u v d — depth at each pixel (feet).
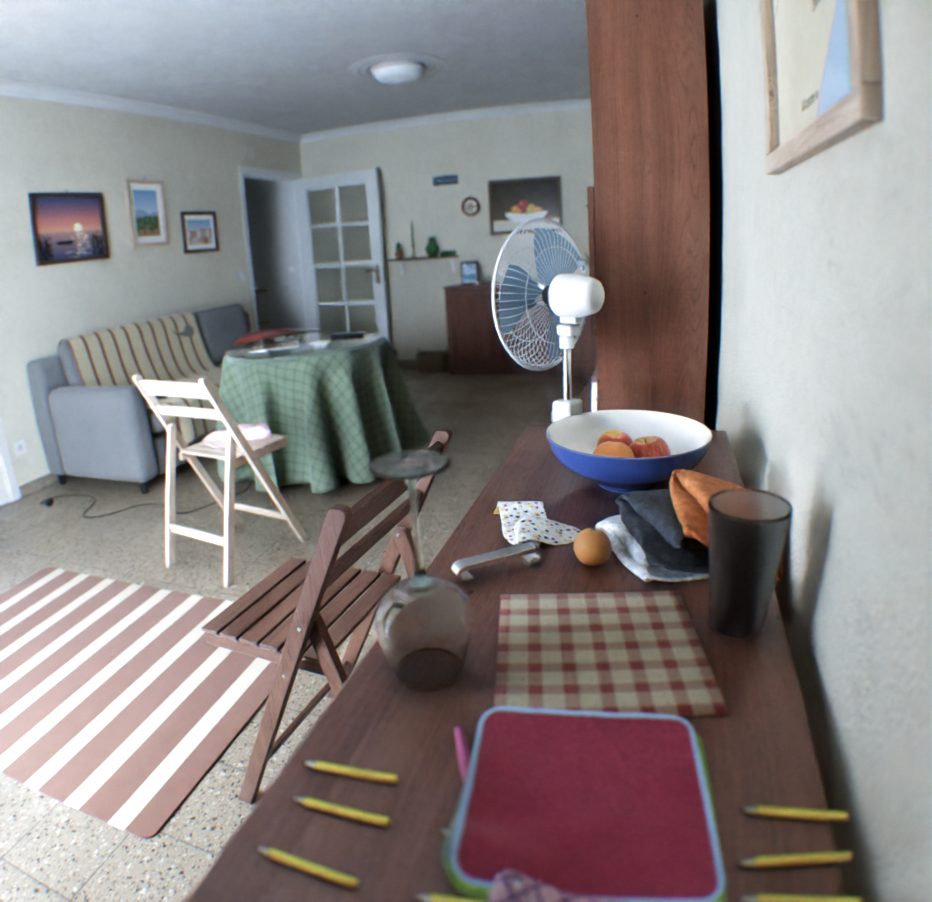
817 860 1.228
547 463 4.033
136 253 13.884
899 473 1.407
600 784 1.560
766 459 3.324
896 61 1.272
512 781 1.595
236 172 17.254
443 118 18.719
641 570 2.584
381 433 11.206
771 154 2.732
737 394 4.642
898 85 1.283
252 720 5.370
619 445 3.445
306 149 20.360
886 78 1.355
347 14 9.649
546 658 2.107
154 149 14.019
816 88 2.006
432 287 20.627
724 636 2.159
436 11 9.865
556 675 2.015
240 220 17.671
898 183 1.363
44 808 4.193
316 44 11.056
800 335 2.550
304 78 13.337
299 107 16.106
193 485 11.422
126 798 4.370
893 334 1.460
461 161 19.063
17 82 9.824
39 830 3.973
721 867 1.265
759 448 3.570
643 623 2.260
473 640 2.261
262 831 1.455
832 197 1.975
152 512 10.228
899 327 1.416
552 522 3.119
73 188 11.847
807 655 2.153
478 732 1.787
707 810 1.433
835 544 1.933
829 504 2.037
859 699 1.538
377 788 1.604
